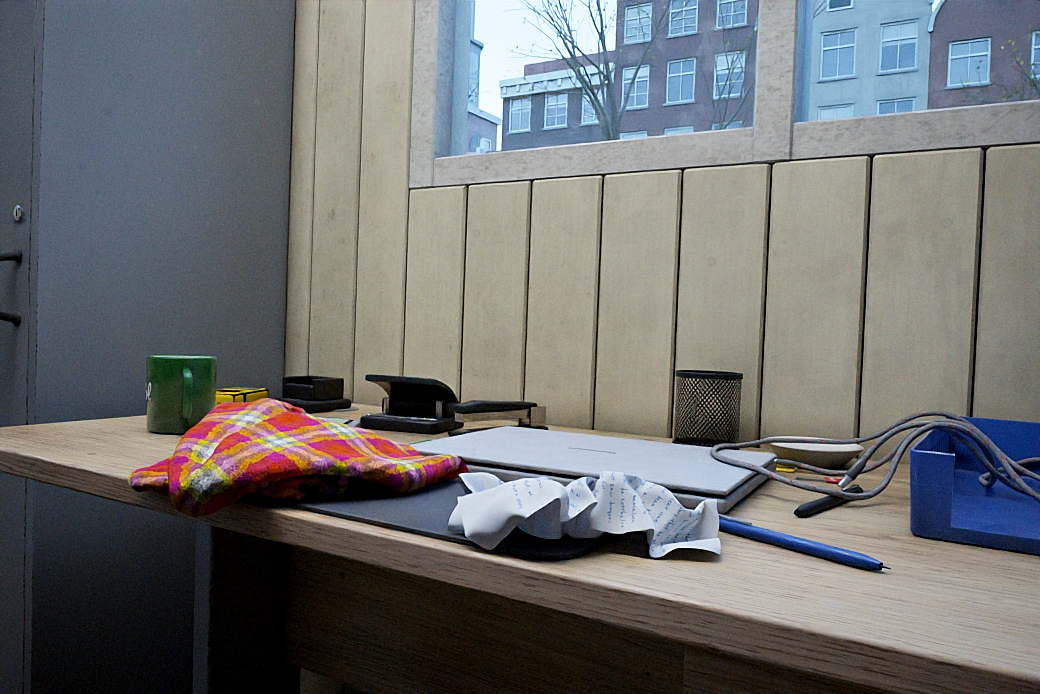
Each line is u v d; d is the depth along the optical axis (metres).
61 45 1.088
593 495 0.495
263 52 1.388
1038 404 0.858
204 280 1.307
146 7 1.193
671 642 0.908
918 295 0.918
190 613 1.313
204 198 1.299
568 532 0.520
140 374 1.215
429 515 0.574
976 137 0.890
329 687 1.415
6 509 1.123
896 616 0.408
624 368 1.113
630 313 1.107
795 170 0.989
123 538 1.203
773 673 0.418
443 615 1.078
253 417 0.677
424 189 1.298
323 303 1.416
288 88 1.441
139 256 1.204
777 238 1.002
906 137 0.928
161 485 0.640
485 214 1.234
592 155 1.141
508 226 1.212
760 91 1.012
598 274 1.137
